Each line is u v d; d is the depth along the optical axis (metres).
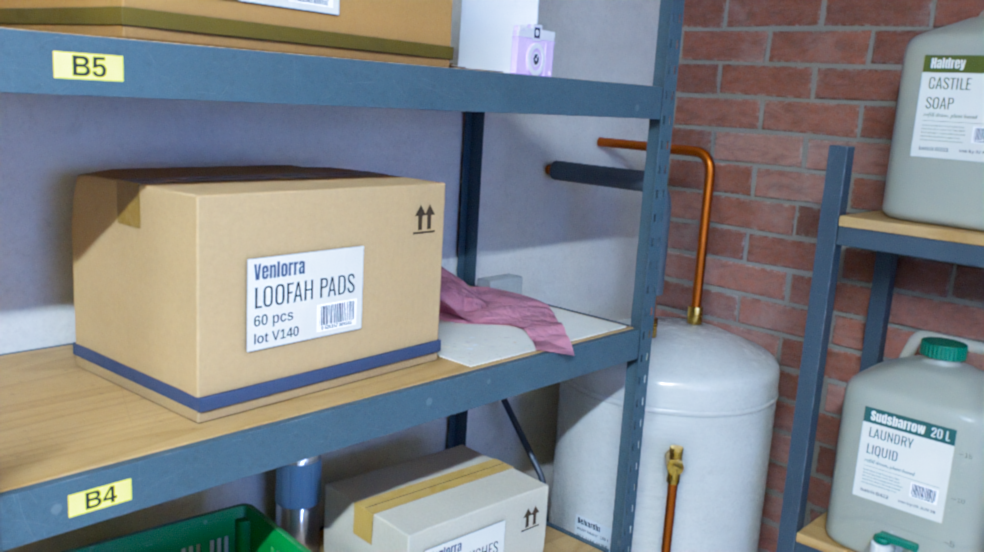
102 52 0.789
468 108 1.131
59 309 1.249
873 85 1.862
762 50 2.015
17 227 1.190
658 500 1.736
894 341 1.885
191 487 0.932
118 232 1.046
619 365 1.742
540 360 1.332
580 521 1.827
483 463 1.577
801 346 2.027
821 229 1.606
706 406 1.697
